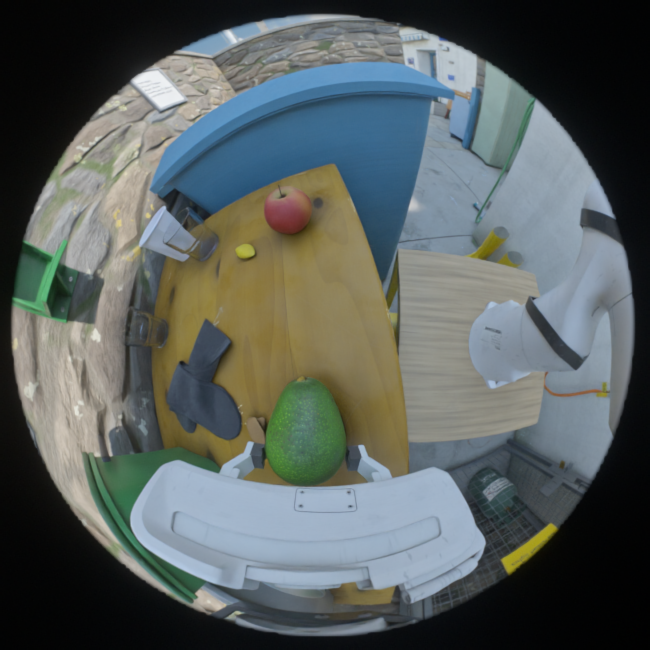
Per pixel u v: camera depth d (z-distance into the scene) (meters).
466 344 0.279
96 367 0.130
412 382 0.296
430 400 0.280
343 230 0.198
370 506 0.061
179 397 0.193
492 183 0.902
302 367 0.179
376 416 0.151
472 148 0.939
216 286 0.236
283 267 0.208
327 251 0.198
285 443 0.102
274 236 0.224
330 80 0.085
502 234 0.578
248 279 0.220
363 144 0.232
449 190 1.027
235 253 0.239
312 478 0.096
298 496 0.069
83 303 0.110
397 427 0.144
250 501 0.059
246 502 0.058
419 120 0.146
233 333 0.210
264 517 0.051
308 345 0.182
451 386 0.273
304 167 0.289
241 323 0.209
